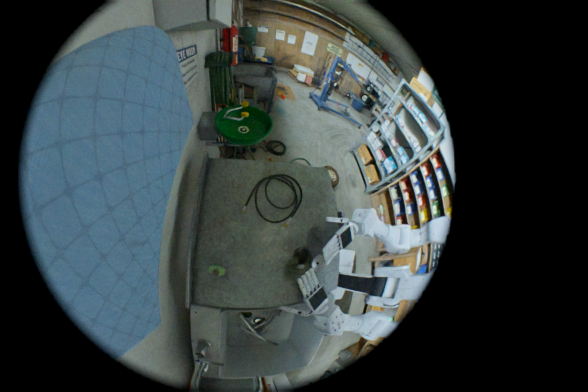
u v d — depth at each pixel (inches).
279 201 17.67
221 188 18.48
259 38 99.18
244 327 14.42
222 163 20.45
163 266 10.87
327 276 11.82
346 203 51.41
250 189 18.48
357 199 52.18
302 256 13.84
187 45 10.06
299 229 15.71
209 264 13.56
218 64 18.61
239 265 13.62
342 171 60.83
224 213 16.81
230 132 24.80
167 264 11.85
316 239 14.84
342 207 50.50
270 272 13.08
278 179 18.97
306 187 18.72
